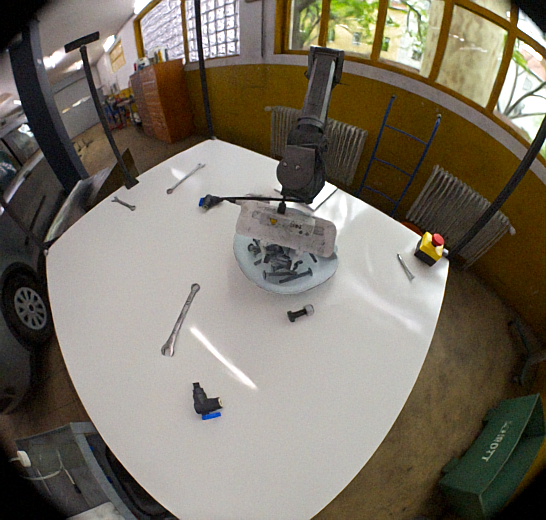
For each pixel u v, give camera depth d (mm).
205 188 633
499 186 875
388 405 277
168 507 113
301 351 350
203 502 142
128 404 248
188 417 258
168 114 2386
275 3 839
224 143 859
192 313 384
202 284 426
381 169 1611
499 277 1220
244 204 371
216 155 781
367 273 457
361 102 1284
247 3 905
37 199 1101
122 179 874
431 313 391
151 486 140
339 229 539
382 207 1874
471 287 1359
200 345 346
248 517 129
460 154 1006
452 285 1377
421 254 473
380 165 1591
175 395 281
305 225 308
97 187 665
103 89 4286
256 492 173
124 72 2960
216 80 1949
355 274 455
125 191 640
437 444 623
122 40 1973
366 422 261
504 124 618
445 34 461
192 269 447
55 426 427
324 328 378
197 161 752
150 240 494
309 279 437
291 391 304
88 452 137
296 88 1528
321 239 370
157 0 998
